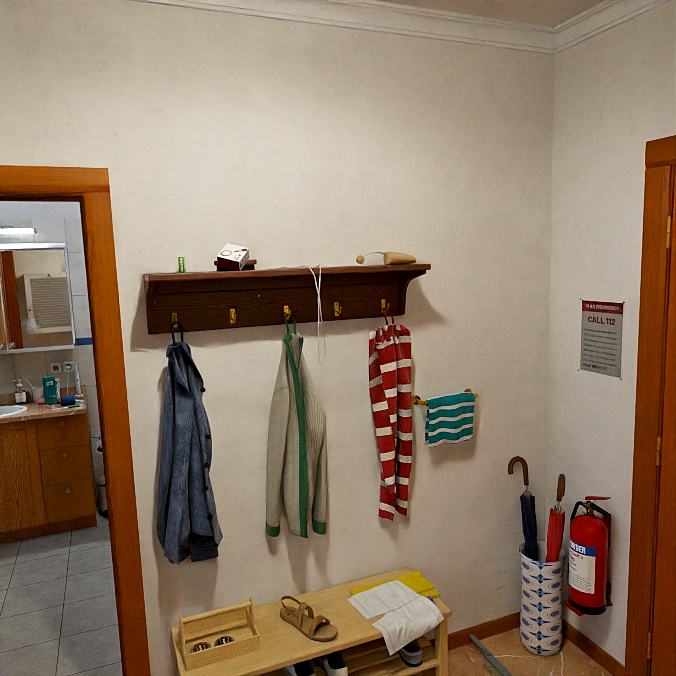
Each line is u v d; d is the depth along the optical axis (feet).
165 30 6.185
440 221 7.727
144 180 6.280
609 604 7.920
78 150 6.006
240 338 6.885
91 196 6.055
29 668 8.478
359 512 7.780
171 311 6.485
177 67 6.272
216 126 6.498
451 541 8.418
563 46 7.890
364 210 7.294
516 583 8.989
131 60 6.095
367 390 7.609
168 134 6.317
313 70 6.840
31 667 8.498
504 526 8.763
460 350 8.089
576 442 8.310
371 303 7.411
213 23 6.359
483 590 8.754
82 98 5.964
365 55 7.061
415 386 7.880
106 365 6.305
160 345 6.547
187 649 6.484
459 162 7.731
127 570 6.650
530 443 8.765
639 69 6.879
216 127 6.499
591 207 7.713
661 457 7.038
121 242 6.266
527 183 8.186
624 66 7.066
